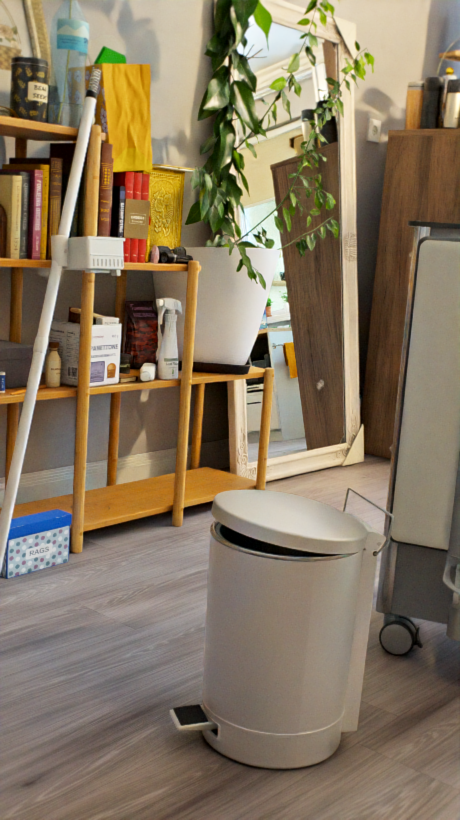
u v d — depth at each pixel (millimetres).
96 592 2225
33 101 2214
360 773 1544
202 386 3159
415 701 1802
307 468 3481
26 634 1973
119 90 2396
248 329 2869
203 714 1596
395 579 1971
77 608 2125
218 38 2678
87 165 2313
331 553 1474
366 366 3844
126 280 2829
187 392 2691
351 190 3630
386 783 1521
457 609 1859
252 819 1402
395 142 3671
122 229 2462
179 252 2670
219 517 1525
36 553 2325
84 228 2342
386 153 3975
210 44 2659
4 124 2133
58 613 2090
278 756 1528
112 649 1932
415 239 1858
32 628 2004
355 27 3583
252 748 1531
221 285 2769
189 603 2198
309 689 1514
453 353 1765
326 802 1458
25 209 2242
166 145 3035
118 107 2403
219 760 1553
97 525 2553
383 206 3729
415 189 3634
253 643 1500
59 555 2384
